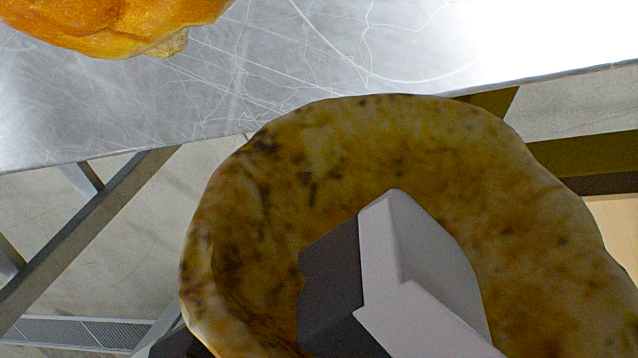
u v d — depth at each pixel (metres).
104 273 2.365
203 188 1.832
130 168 0.847
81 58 0.258
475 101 0.391
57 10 0.161
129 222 2.094
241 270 0.101
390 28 0.193
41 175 2.148
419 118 0.113
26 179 2.202
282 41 0.212
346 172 0.113
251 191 0.108
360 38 0.199
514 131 0.115
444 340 0.066
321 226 0.111
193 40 0.228
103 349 2.765
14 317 0.721
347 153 0.113
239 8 0.212
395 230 0.083
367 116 0.114
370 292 0.079
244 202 0.106
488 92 0.404
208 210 0.103
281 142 0.113
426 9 0.185
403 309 0.073
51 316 2.783
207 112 0.247
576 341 0.094
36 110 0.292
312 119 0.115
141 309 2.410
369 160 0.113
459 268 0.092
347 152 0.113
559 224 0.105
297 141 0.114
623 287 0.097
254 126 0.241
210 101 0.243
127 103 0.263
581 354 0.093
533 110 1.262
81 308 2.616
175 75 0.242
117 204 0.824
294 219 0.110
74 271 2.453
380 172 0.113
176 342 0.100
